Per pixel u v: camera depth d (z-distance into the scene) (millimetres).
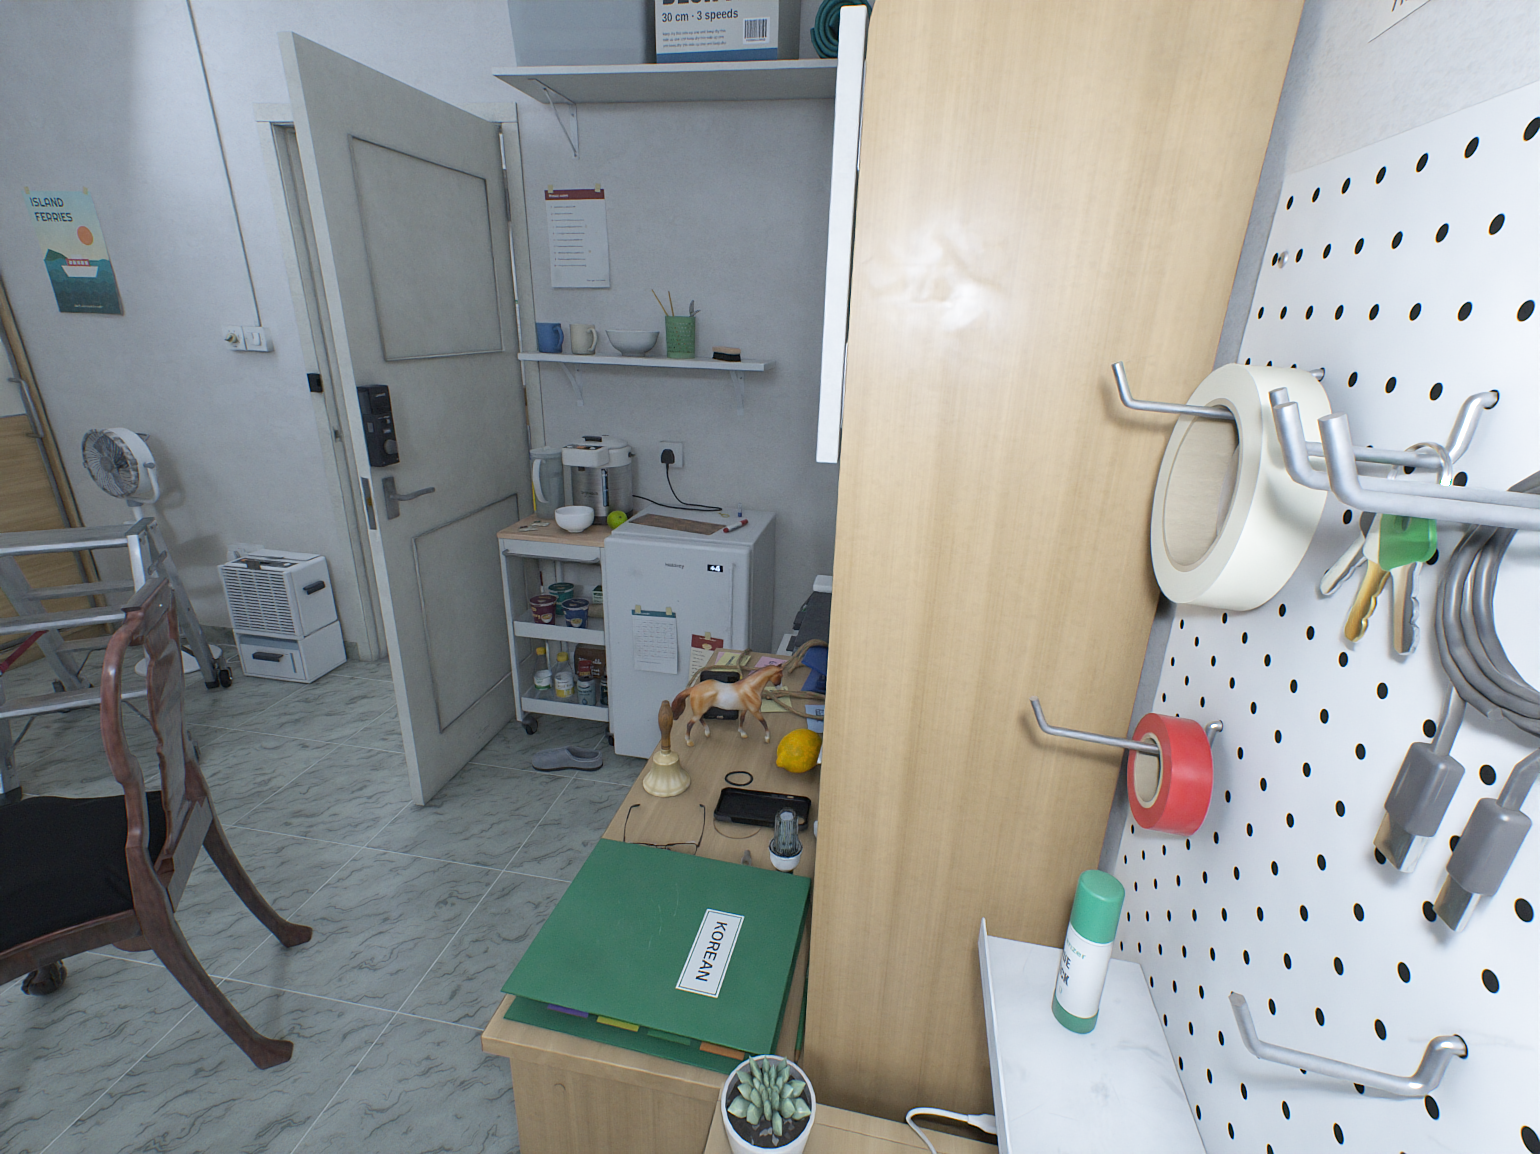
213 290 2793
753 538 2298
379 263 1919
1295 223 360
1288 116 428
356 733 2709
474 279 2325
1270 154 444
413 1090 1507
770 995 837
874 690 590
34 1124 1449
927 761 602
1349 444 163
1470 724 225
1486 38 282
